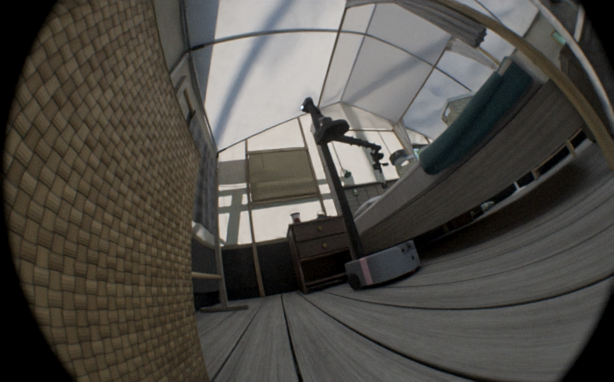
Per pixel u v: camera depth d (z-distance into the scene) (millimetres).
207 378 121
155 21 99
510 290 149
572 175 294
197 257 1107
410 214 970
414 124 3324
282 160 2236
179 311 142
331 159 1116
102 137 71
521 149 358
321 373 167
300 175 2175
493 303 154
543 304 67
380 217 1326
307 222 1404
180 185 222
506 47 1370
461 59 1943
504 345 68
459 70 2109
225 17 1003
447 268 512
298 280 1391
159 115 159
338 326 368
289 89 2240
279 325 471
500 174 453
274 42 1530
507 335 77
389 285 671
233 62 1420
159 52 130
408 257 722
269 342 324
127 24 62
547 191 479
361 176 2490
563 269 74
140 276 98
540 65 200
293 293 1394
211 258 1404
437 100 2715
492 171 486
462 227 1887
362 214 1595
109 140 80
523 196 969
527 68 272
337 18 1692
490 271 269
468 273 348
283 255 1731
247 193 1941
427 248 1561
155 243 138
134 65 93
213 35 1070
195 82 1301
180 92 582
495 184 476
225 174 2062
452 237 1409
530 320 66
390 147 2957
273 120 2539
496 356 63
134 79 99
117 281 68
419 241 2143
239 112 1978
